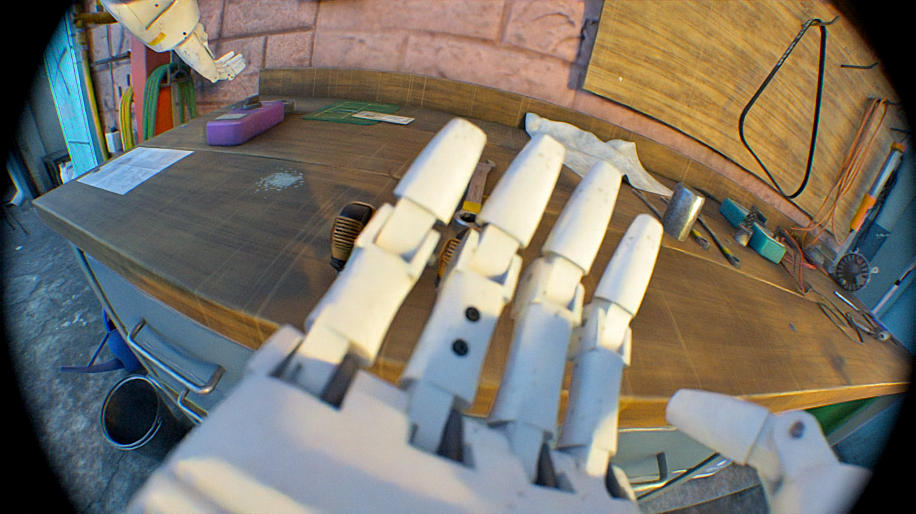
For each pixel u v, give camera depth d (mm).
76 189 173
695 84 478
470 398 54
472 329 61
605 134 595
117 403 450
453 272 69
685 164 595
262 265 170
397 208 68
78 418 425
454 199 71
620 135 591
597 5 471
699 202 238
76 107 526
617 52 483
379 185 283
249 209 214
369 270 59
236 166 272
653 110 535
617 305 81
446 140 70
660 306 215
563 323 72
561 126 576
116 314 262
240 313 140
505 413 57
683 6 386
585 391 68
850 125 367
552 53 549
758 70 406
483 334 62
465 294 65
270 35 551
